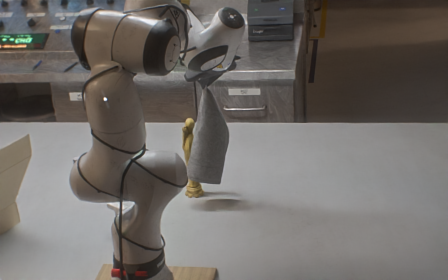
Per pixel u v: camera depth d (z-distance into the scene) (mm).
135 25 1383
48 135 2767
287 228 2039
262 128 2698
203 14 3550
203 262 1910
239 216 2117
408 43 6084
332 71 5557
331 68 5623
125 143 1460
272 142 2578
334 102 4968
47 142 2706
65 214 2194
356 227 2021
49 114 3387
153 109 3046
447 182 2226
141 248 1628
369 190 2211
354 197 2177
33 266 1944
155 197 1577
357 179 2281
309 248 1939
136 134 1464
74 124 2853
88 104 1410
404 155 2416
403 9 7101
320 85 5292
